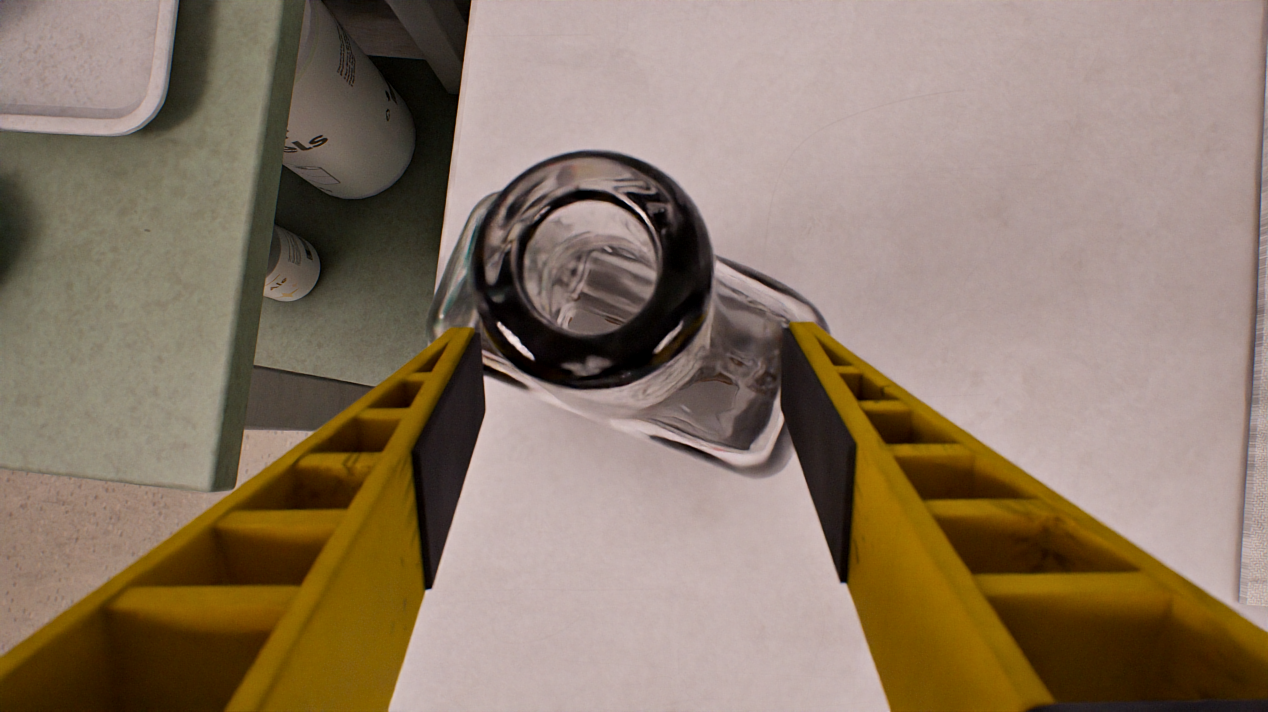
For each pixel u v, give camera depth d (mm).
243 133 451
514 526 315
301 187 969
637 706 307
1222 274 310
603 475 315
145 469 438
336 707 80
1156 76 317
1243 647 70
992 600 77
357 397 692
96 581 1247
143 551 1247
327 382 632
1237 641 71
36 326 448
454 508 129
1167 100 316
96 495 1258
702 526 312
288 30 465
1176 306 309
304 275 915
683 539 312
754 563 310
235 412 450
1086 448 307
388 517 98
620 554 312
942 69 322
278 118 464
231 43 456
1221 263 310
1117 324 310
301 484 105
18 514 1262
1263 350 302
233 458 453
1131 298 311
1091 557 86
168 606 77
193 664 79
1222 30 317
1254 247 310
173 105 454
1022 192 316
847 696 304
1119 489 305
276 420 560
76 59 455
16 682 69
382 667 95
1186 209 312
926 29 323
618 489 314
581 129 327
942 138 319
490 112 330
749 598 309
